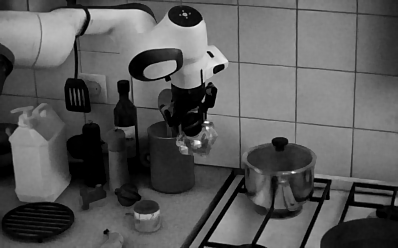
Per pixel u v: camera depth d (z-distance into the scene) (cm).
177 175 215.4
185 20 168.1
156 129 220.5
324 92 213.2
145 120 232.6
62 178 218.3
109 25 174.1
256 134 223.6
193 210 208.7
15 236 195.3
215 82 221.7
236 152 227.5
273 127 221.3
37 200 213.1
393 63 204.5
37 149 207.0
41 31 154.3
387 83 207.0
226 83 220.8
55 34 155.7
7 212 209.5
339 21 204.9
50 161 210.4
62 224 203.5
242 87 219.8
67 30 158.1
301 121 218.2
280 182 197.9
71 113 239.4
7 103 245.3
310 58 210.9
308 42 209.5
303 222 202.8
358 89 210.0
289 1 207.1
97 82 231.8
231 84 220.5
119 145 212.7
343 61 208.5
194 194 216.6
